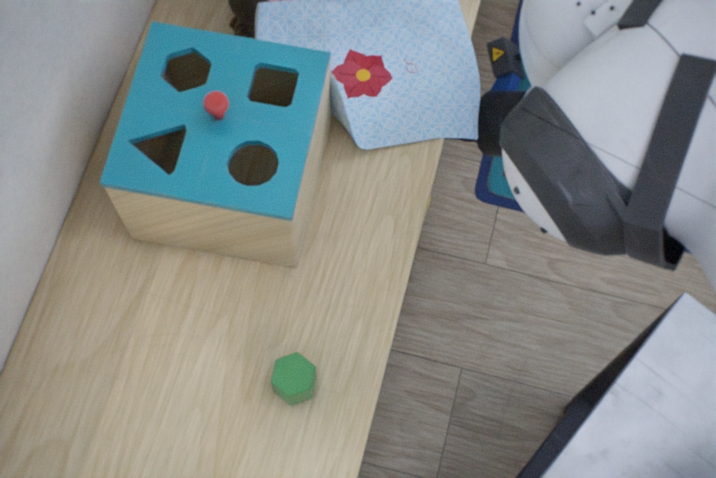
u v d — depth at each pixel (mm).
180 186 814
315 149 888
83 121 927
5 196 802
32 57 788
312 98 849
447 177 1633
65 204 934
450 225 1600
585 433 945
